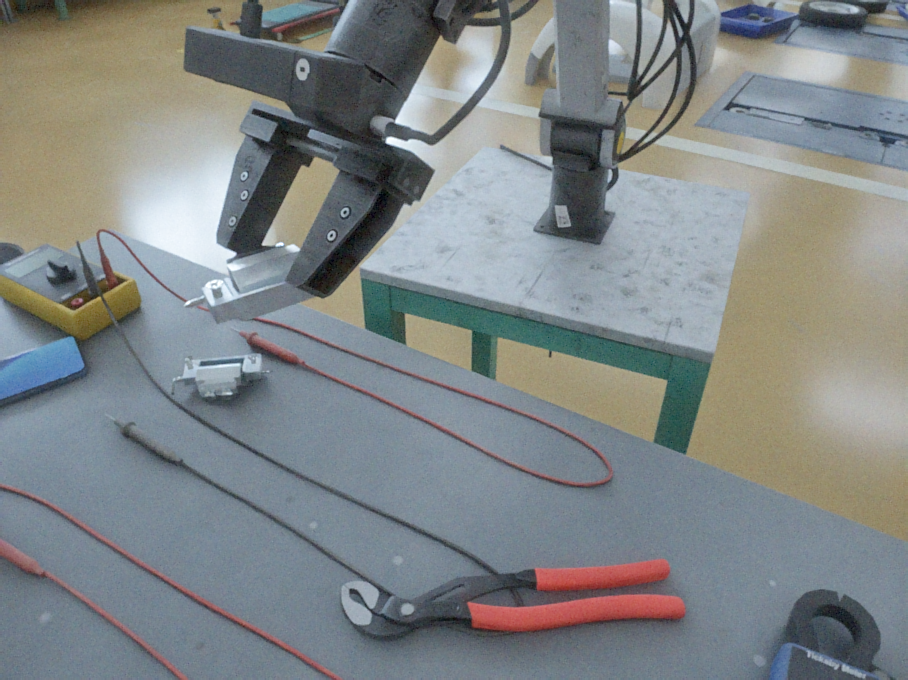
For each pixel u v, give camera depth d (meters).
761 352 1.965
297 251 0.436
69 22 5.070
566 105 0.819
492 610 0.521
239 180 0.455
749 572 0.563
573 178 0.871
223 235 0.449
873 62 4.227
